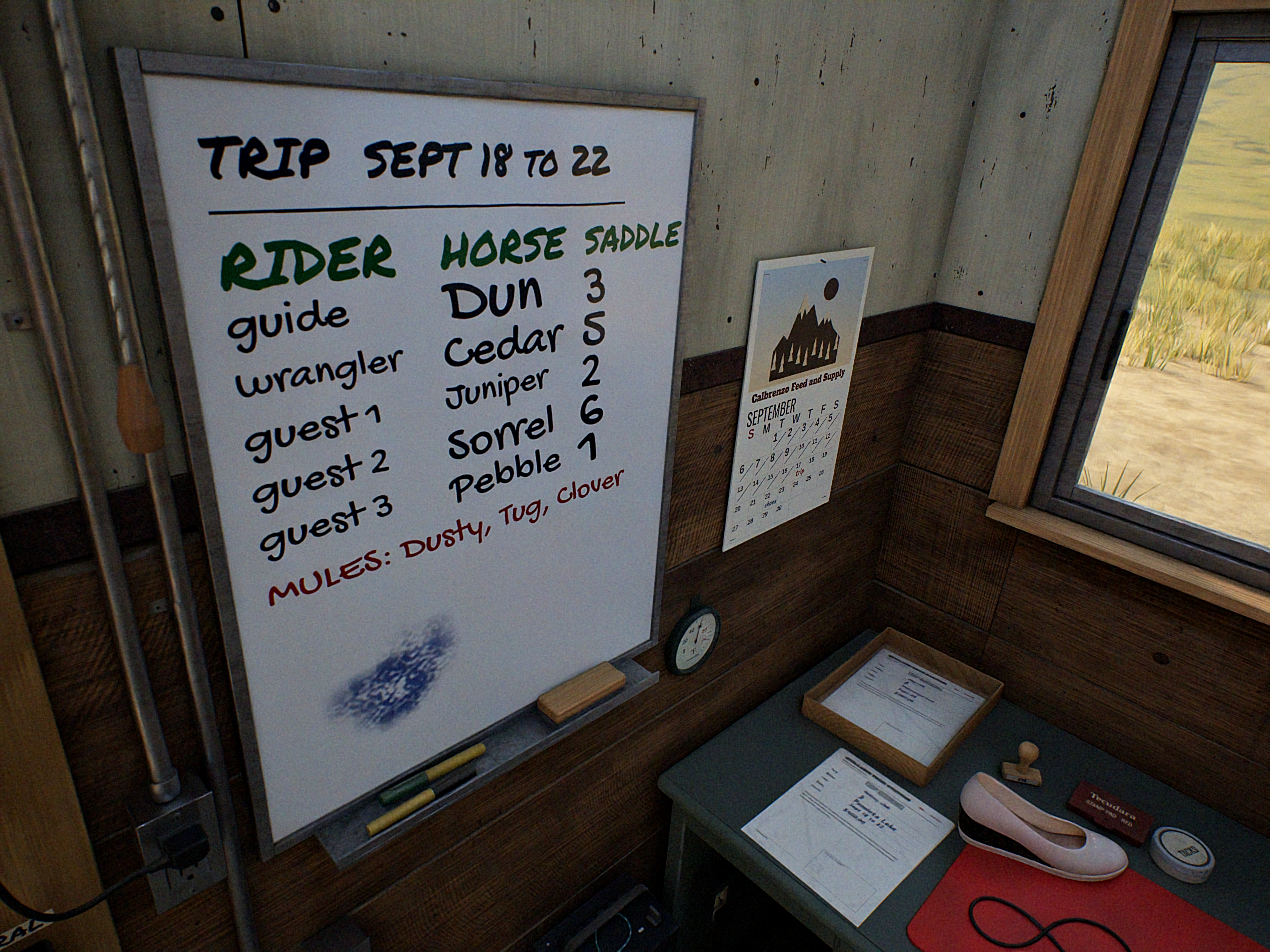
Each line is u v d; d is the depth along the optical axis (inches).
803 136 43.54
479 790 43.19
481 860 45.34
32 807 26.50
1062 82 51.57
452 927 45.58
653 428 42.24
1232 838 52.79
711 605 53.36
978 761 57.36
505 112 30.08
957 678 65.27
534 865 49.18
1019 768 55.67
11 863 26.66
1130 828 52.04
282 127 24.98
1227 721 54.07
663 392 41.81
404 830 35.84
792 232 45.75
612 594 44.63
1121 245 52.15
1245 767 54.02
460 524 35.30
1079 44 50.44
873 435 61.54
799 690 62.96
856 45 44.05
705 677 56.07
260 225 25.48
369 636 33.92
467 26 28.53
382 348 29.83
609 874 56.09
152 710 28.22
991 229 56.79
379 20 26.42
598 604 44.06
